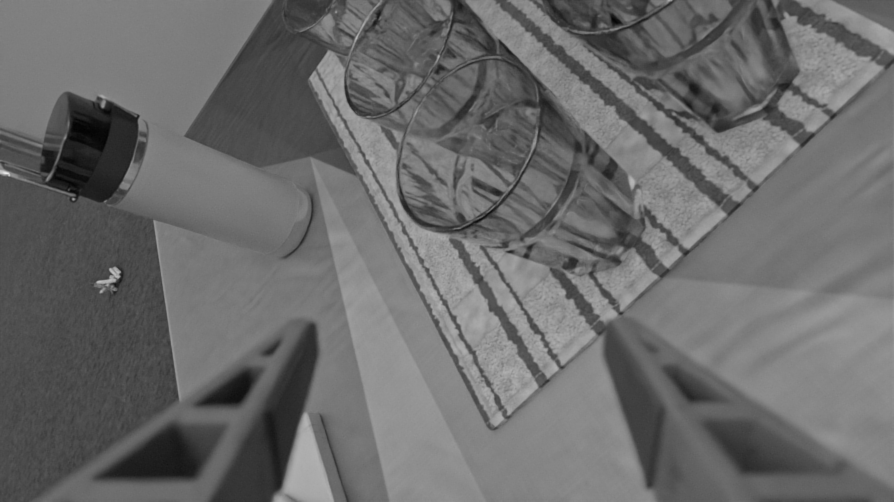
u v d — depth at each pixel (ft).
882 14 0.984
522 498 1.169
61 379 10.033
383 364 1.526
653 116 1.198
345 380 1.604
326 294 1.764
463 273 1.415
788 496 0.214
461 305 1.391
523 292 1.287
